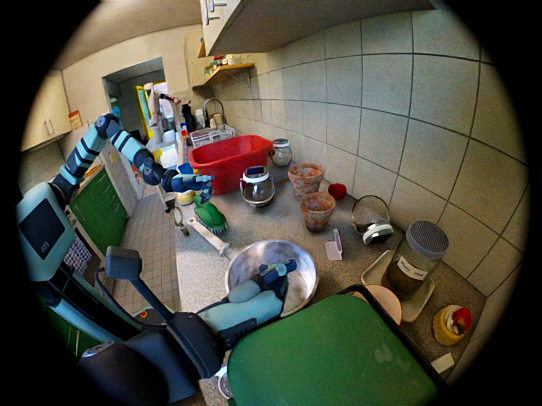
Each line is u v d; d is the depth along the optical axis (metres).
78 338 0.487
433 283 0.273
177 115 2.329
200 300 0.337
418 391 0.063
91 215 1.208
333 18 0.325
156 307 0.104
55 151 1.132
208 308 0.138
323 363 0.108
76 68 1.175
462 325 0.155
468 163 0.230
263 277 0.177
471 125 0.202
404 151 0.372
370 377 0.089
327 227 0.498
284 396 0.088
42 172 0.901
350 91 0.453
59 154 1.210
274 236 0.489
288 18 0.338
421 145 0.324
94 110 1.634
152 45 1.643
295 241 0.467
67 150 1.297
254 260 0.379
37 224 0.226
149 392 0.055
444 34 0.162
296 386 0.094
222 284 0.372
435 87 0.240
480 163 0.205
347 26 0.347
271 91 0.868
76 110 1.339
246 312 0.143
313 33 0.466
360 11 0.259
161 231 1.891
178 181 0.439
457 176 0.263
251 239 0.487
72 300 0.367
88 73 1.331
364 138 0.477
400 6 0.188
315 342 0.124
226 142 0.840
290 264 0.198
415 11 0.181
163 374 0.076
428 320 0.229
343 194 0.570
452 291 0.256
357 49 0.364
